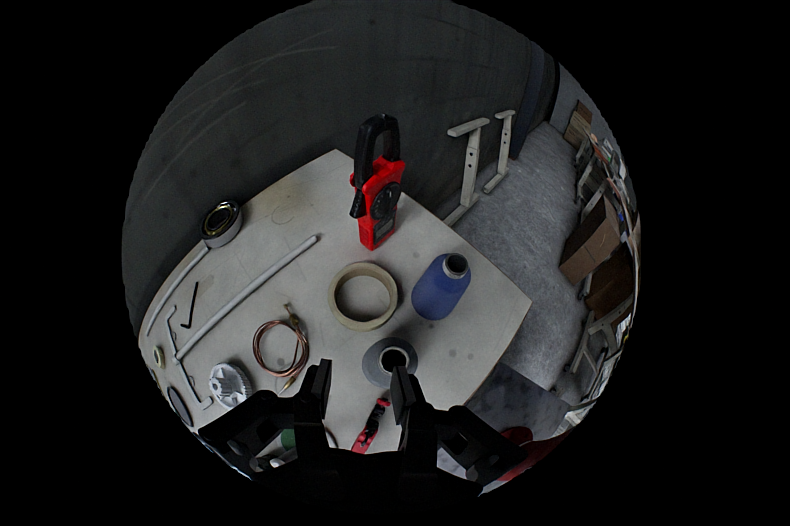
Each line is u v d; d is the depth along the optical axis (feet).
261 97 0.942
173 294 0.939
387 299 1.026
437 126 2.608
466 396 0.782
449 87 2.112
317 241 1.180
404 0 0.611
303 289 1.037
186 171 0.845
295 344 0.896
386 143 0.730
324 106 1.357
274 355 0.858
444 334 0.942
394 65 1.410
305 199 1.342
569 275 3.801
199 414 0.550
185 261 1.077
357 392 0.801
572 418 1.392
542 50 1.576
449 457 0.962
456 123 2.884
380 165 0.787
